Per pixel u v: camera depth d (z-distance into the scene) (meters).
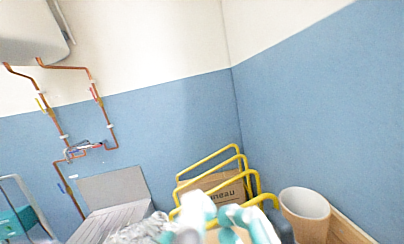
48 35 0.695
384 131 0.247
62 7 0.864
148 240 0.265
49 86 0.958
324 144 0.366
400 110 0.225
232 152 1.169
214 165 1.186
